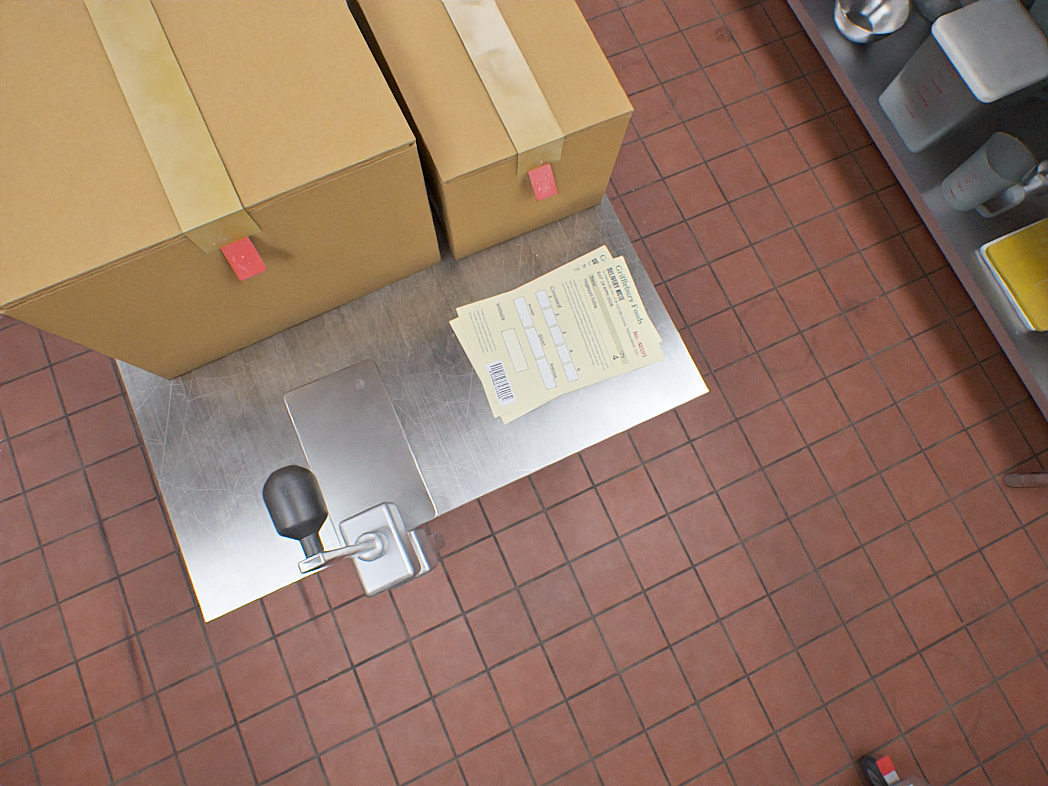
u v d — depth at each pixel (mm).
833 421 1603
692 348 1622
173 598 1418
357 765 1368
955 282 1710
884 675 1476
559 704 1420
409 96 526
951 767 1442
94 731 1352
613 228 695
